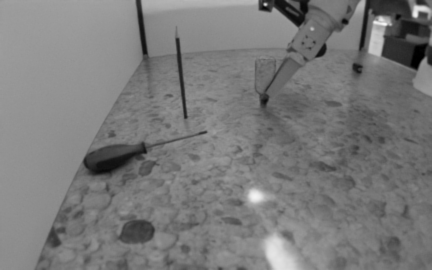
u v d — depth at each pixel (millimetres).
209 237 221
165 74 701
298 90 549
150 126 419
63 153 277
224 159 329
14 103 184
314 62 795
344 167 300
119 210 250
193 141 371
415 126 389
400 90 564
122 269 188
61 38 280
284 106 472
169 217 243
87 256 196
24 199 185
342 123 405
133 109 488
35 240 188
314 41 375
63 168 272
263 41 995
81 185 285
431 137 352
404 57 1552
